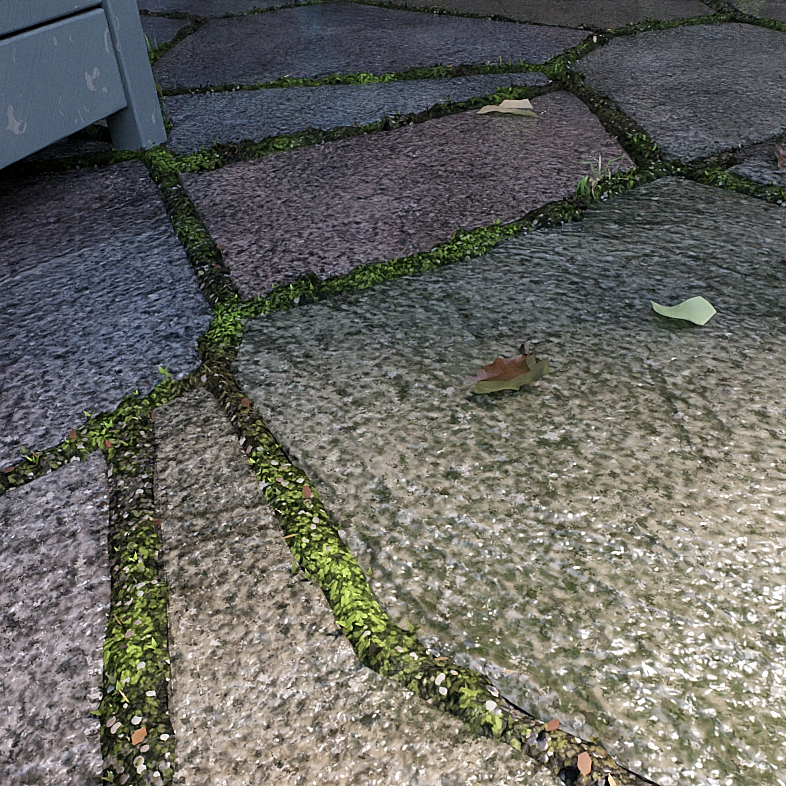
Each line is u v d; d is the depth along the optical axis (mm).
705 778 283
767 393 464
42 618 358
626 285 577
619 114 880
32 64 702
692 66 1039
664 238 636
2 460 453
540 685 317
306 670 326
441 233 664
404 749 296
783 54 1064
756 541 372
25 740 310
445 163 796
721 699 308
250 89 1051
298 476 423
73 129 762
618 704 309
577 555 371
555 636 335
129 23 799
